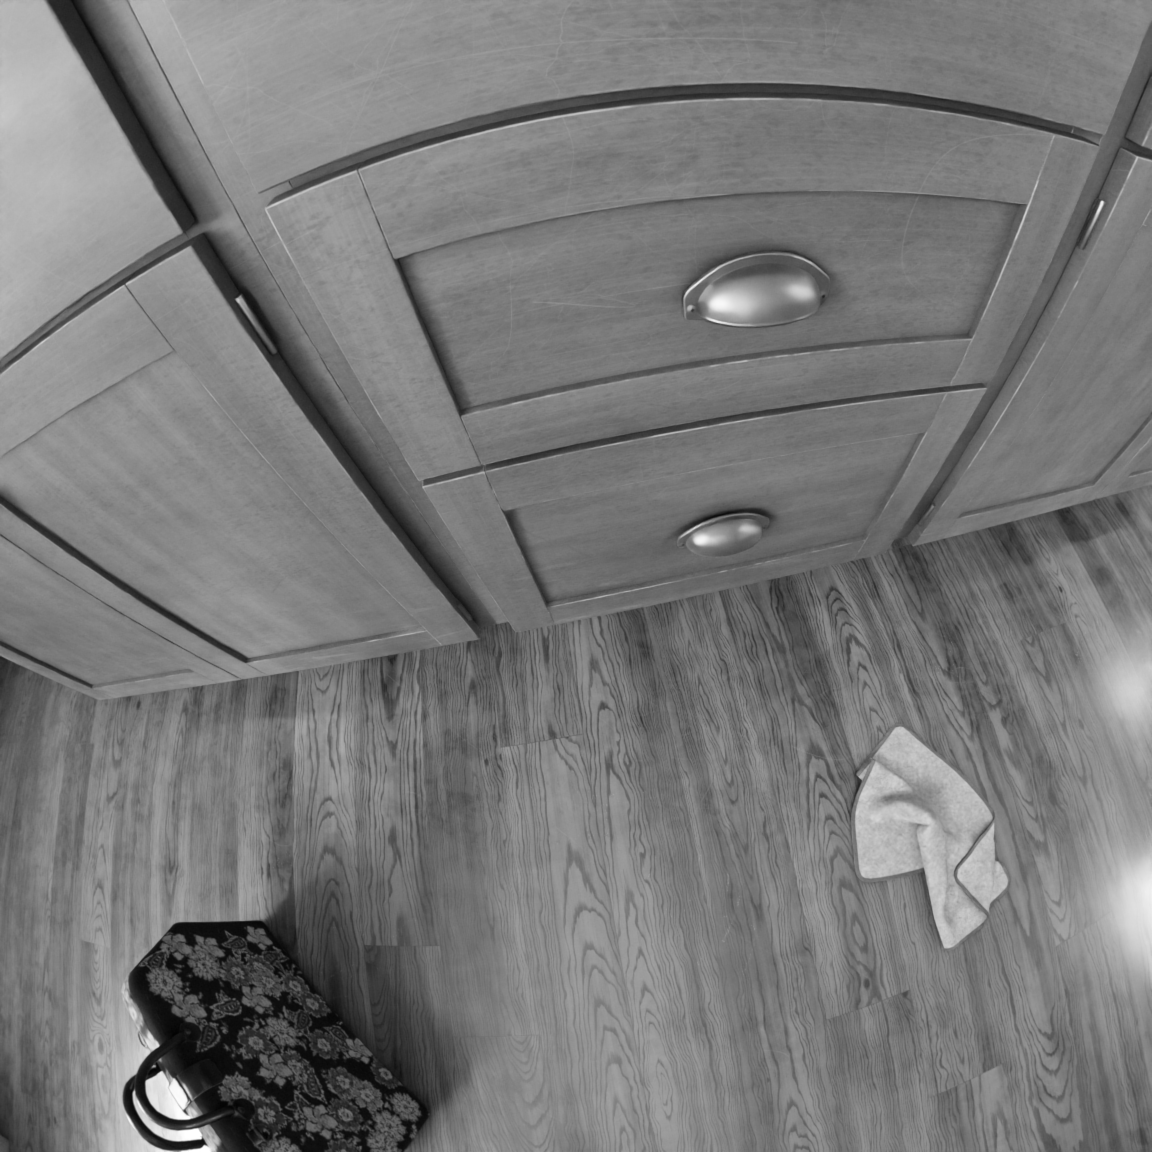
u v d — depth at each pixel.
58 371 0.228
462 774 0.711
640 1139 0.417
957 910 0.504
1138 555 0.705
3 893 0.606
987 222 0.259
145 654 0.606
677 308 0.317
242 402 0.302
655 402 0.379
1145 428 0.492
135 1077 0.243
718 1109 0.429
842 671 0.713
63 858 0.658
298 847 0.669
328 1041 0.468
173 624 0.533
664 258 0.283
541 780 0.695
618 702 0.740
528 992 0.543
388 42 0.149
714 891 0.588
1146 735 0.547
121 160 0.149
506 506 0.460
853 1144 0.366
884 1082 0.406
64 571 0.398
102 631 0.530
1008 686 0.650
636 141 0.212
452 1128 0.438
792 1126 0.398
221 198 0.201
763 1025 0.483
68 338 0.213
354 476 0.398
